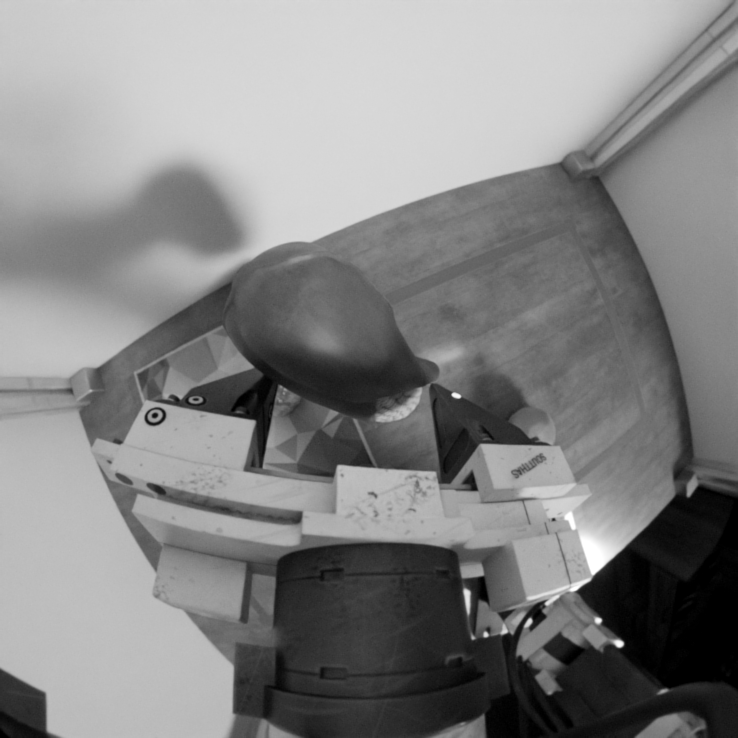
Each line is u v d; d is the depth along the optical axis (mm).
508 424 140
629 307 400
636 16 80
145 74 80
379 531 70
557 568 73
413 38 127
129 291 254
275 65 119
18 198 82
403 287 381
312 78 140
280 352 105
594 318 394
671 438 397
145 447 80
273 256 103
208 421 95
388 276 381
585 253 398
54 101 55
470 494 107
